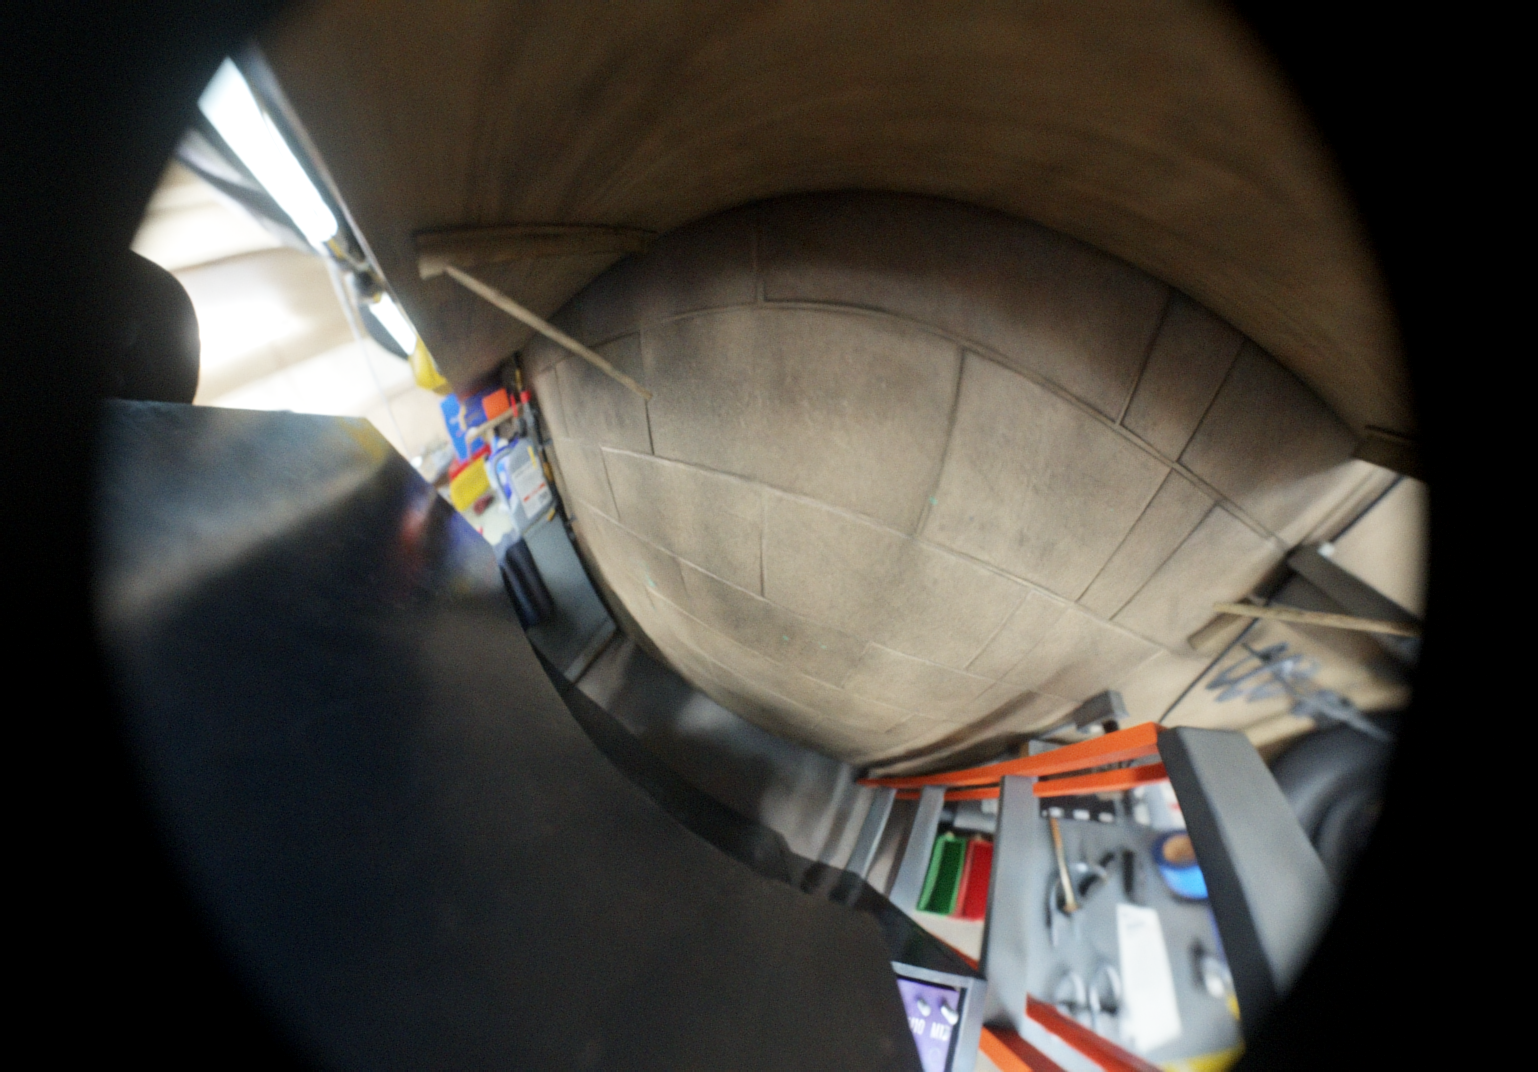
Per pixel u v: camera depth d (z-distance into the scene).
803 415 0.266
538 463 0.732
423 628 0.070
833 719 0.644
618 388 0.380
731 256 0.191
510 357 0.496
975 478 0.193
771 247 0.171
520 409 0.611
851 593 0.360
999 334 0.112
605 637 1.246
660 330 0.283
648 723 1.096
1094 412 0.076
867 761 0.791
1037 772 0.148
